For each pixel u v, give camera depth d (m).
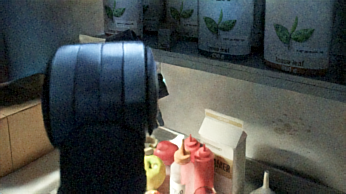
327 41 0.590
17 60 1.662
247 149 0.982
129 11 0.858
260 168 0.938
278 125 0.908
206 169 0.797
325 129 0.835
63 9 1.364
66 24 1.373
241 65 0.628
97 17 1.254
